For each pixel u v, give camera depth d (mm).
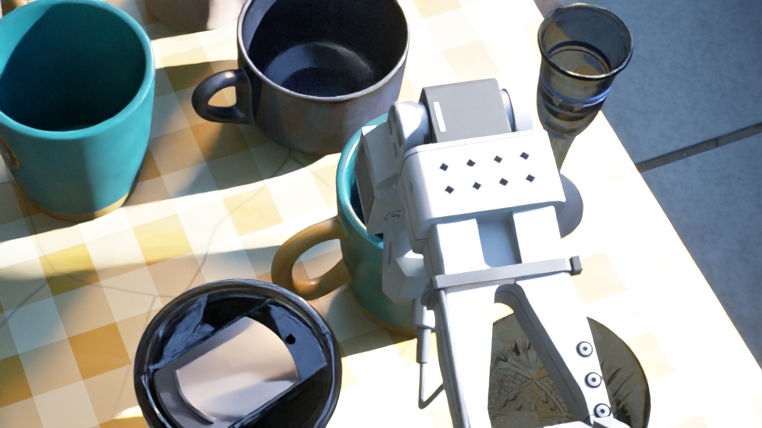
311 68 867
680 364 782
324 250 811
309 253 809
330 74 866
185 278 798
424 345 656
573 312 557
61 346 774
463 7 904
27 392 760
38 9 776
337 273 760
